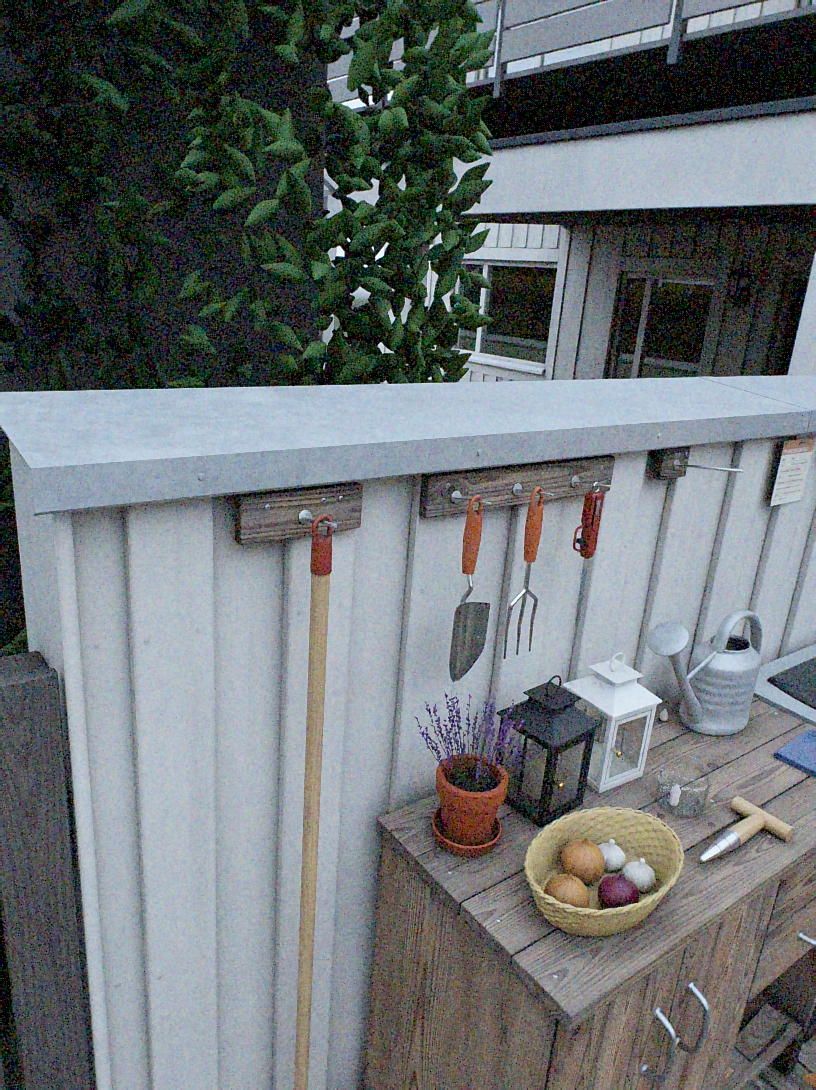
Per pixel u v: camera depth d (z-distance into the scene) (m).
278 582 1.189
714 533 1.891
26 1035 1.143
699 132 2.854
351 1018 1.625
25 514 1.076
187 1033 1.332
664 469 1.616
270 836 1.337
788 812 1.516
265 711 1.249
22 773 1.017
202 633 1.112
